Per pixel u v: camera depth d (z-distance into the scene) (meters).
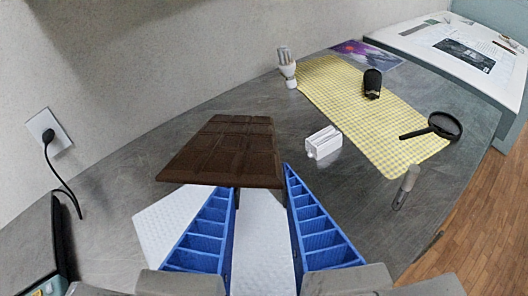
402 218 0.348
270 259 0.341
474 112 0.483
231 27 0.591
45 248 0.340
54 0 0.316
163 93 0.590
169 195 0.450
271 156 0.165
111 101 0.518
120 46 0.463
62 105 0.445
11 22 0.274
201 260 0.093
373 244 0.330
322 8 0.707
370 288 0.069
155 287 0.071
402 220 0.346
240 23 0.597
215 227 0.110
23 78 0.353
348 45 0.795
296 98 0.607
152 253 0.368
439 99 0.535
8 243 0.350
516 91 0.519
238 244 0.367
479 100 0.512
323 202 0.397
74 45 0.397
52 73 0.395
